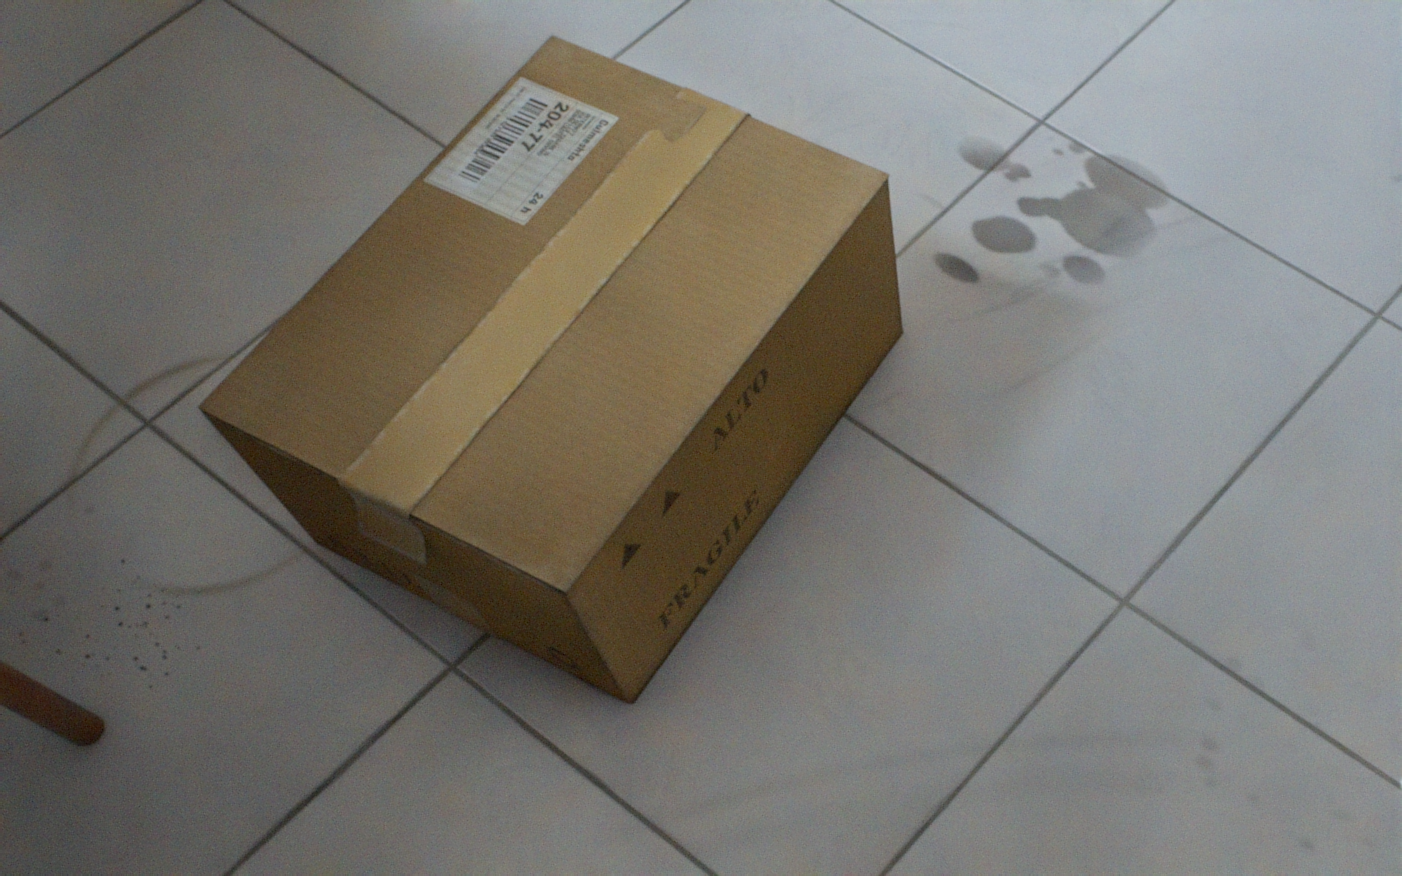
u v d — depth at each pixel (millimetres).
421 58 1222
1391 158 1179
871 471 1053
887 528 1033
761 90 1208
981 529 1033
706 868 930
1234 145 1184
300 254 1135
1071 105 1202
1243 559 1024
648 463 858
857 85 1211
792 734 967
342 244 1139
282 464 886
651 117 971
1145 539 1030
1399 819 943
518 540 836
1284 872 928
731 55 1224
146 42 1229
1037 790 951
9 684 885
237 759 959
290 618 1002
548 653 963
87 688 980
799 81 1212
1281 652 993
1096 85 1211
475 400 876
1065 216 1153
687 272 918
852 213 938
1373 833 939
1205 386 1085
